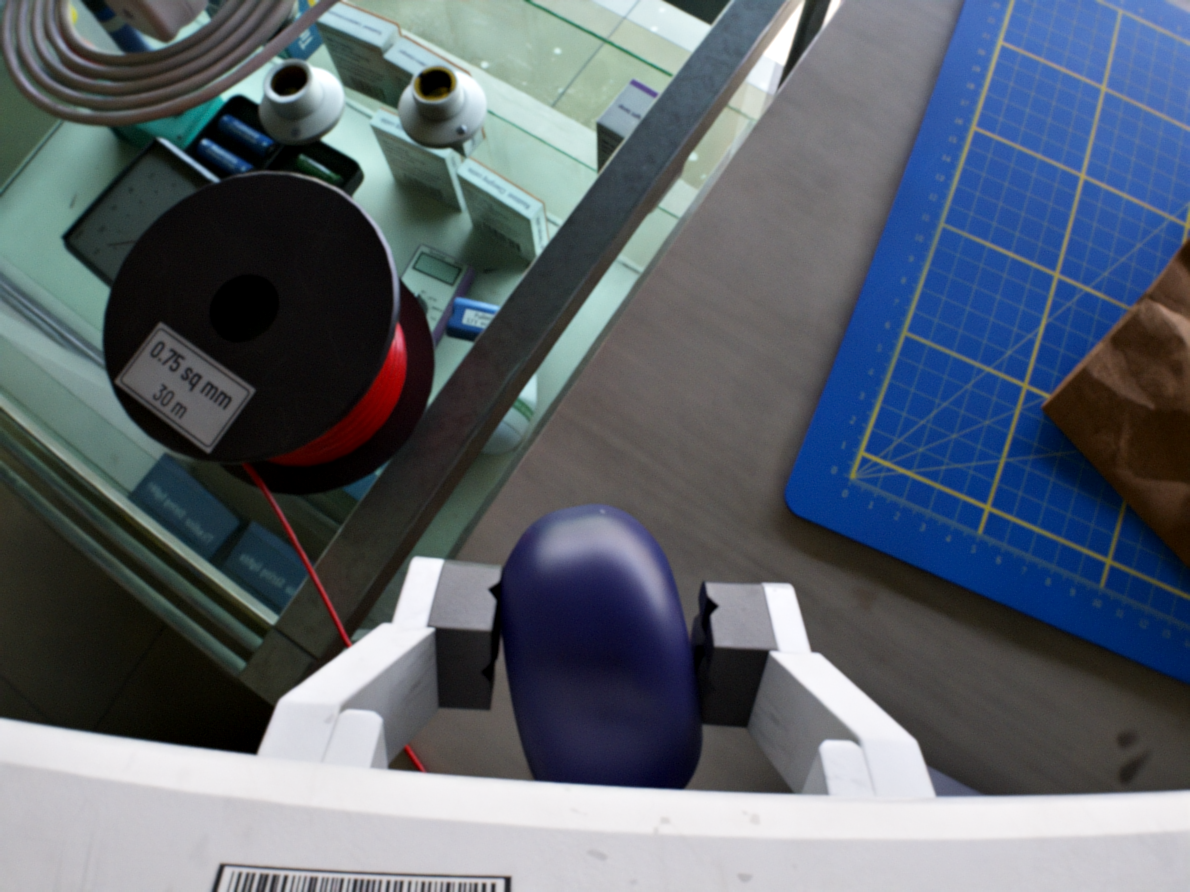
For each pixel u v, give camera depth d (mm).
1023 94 328
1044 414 294
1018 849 83
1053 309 304
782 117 326
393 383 283
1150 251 311
